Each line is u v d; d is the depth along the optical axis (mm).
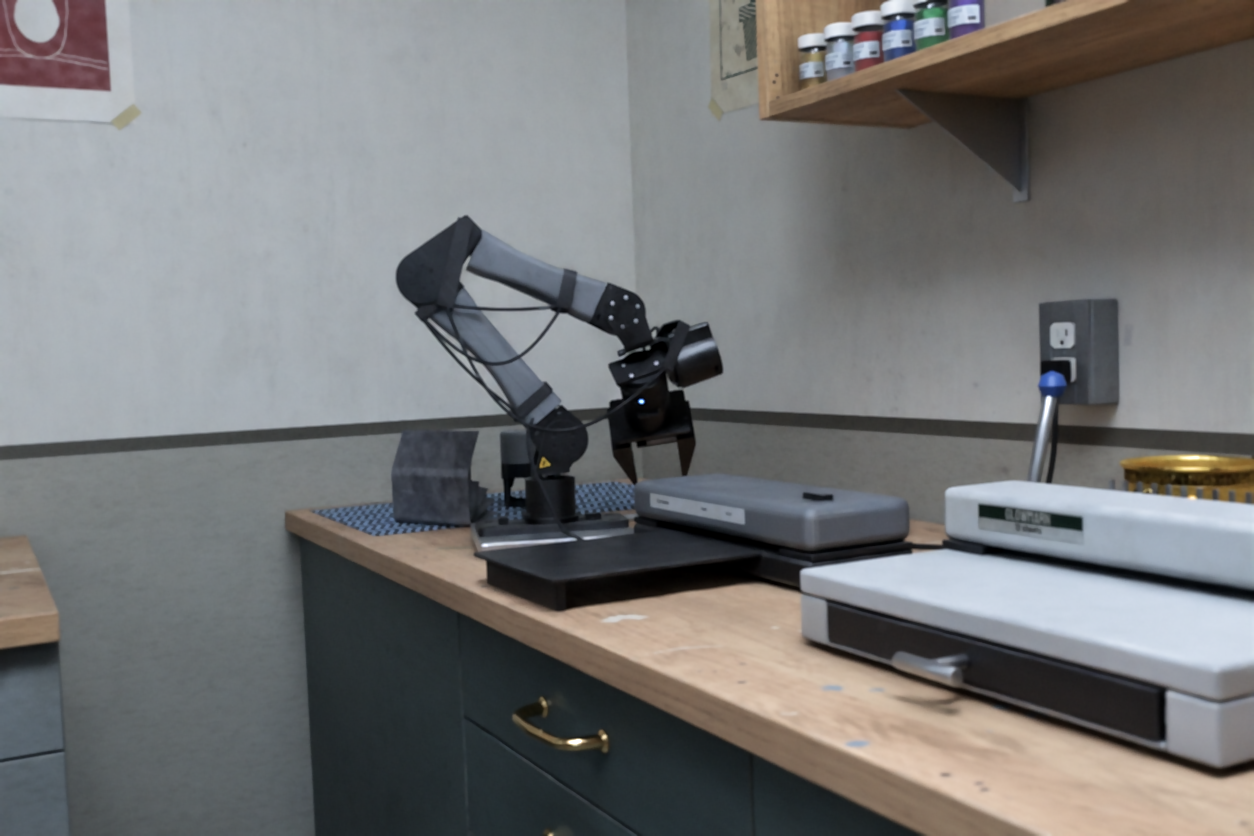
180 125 1982
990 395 1569
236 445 2037
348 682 1849
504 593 1277
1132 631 758
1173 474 1089
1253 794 655
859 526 1224
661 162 2256
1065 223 1447
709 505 1353
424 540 1665
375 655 1714
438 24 2174
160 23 1964
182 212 1987
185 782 2016
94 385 1935
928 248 1652
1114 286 1391
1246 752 685
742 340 2057
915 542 1495
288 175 2062
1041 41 1202
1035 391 1503
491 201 2229
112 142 1937
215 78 2004
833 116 1558
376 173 2131
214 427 2020
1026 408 1517
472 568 1433
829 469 1870
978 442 1592
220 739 2040
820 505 1216
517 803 1284
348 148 2107
